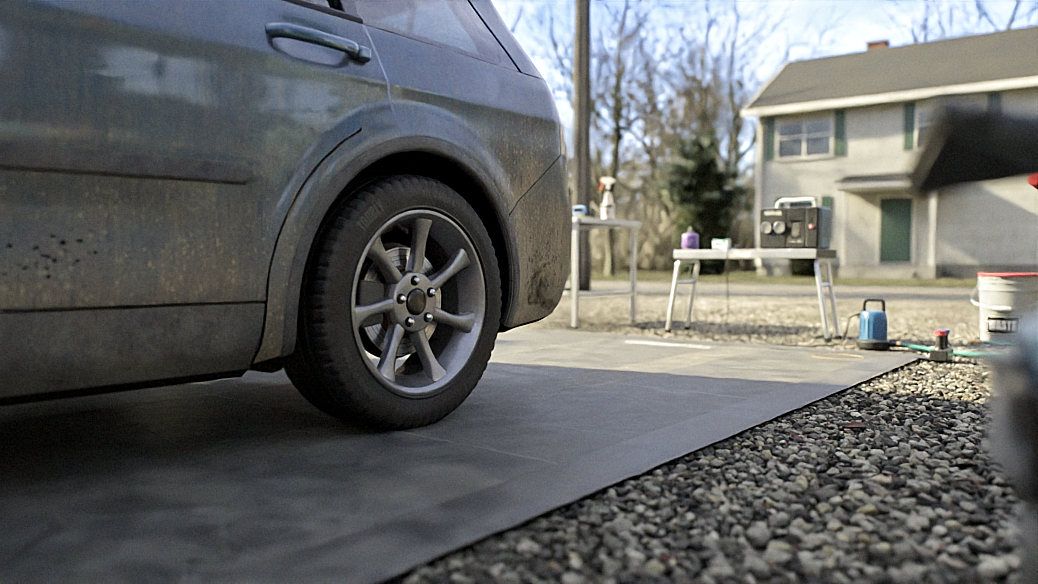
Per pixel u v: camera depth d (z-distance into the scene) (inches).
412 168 86.83
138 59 54.40
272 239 63.46
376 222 72.03
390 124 72.54
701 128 1697.08
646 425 78.98
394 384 74.74
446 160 82.20
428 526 47.95
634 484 58.91
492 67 87.96
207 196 59.21
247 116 61.12
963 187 19.94
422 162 84.37
